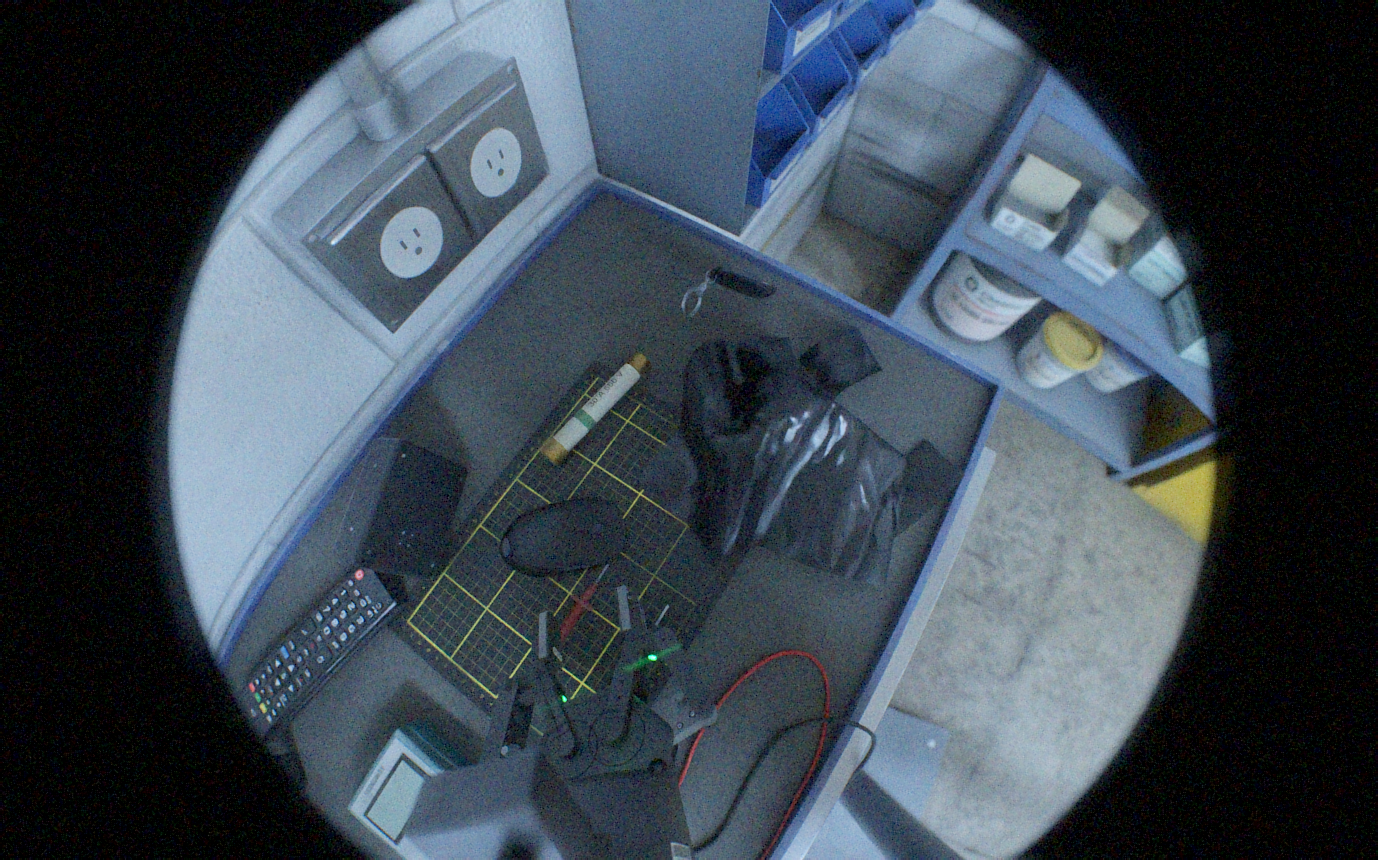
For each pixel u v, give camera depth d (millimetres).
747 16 278
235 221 219
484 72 278
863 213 1681
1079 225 1088
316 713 334
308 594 367
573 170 474
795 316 459
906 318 1480
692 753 330
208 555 304
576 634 359
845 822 1103
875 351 446
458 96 266
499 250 446
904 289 1567
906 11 575
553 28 343
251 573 356
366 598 347
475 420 421
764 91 335
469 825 107
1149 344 969
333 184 245
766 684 350
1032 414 1418
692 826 316
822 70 512
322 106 228
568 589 370
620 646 356
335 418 373
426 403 427
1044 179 977
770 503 368
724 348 423
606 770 216
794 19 359
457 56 289
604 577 373
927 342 439
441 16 256
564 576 373
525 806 109
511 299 465
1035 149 1136
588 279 473
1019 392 1396
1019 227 1029
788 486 374
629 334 451
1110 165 1017
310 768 318
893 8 582
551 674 275
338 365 350
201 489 279
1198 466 1082
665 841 178
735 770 329
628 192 501
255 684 320
